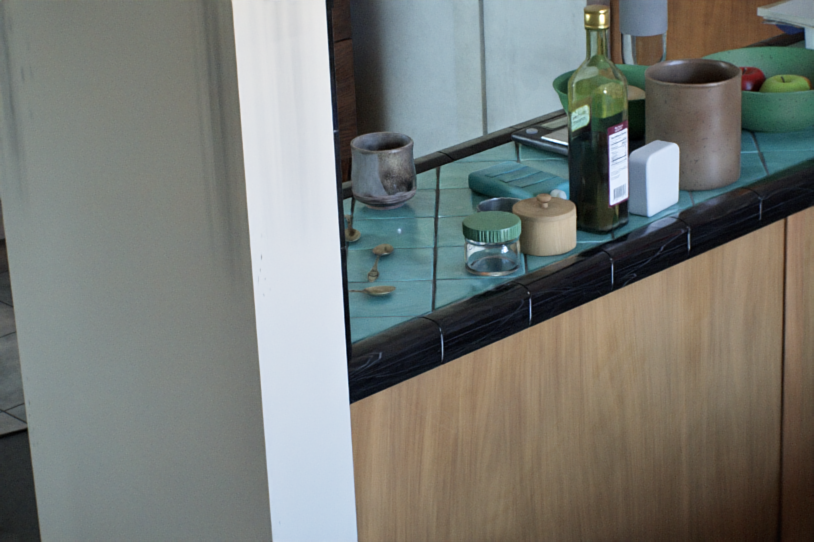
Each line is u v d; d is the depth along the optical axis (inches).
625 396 107.62
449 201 112.29
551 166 116.89
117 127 91.93
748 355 114.21
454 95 213.96
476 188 113.07
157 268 92.68
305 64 87.02
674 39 195.29
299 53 86.66
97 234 95.45
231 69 84.89
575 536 107.42
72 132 94.64
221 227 88.36
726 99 110.66
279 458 91.11
